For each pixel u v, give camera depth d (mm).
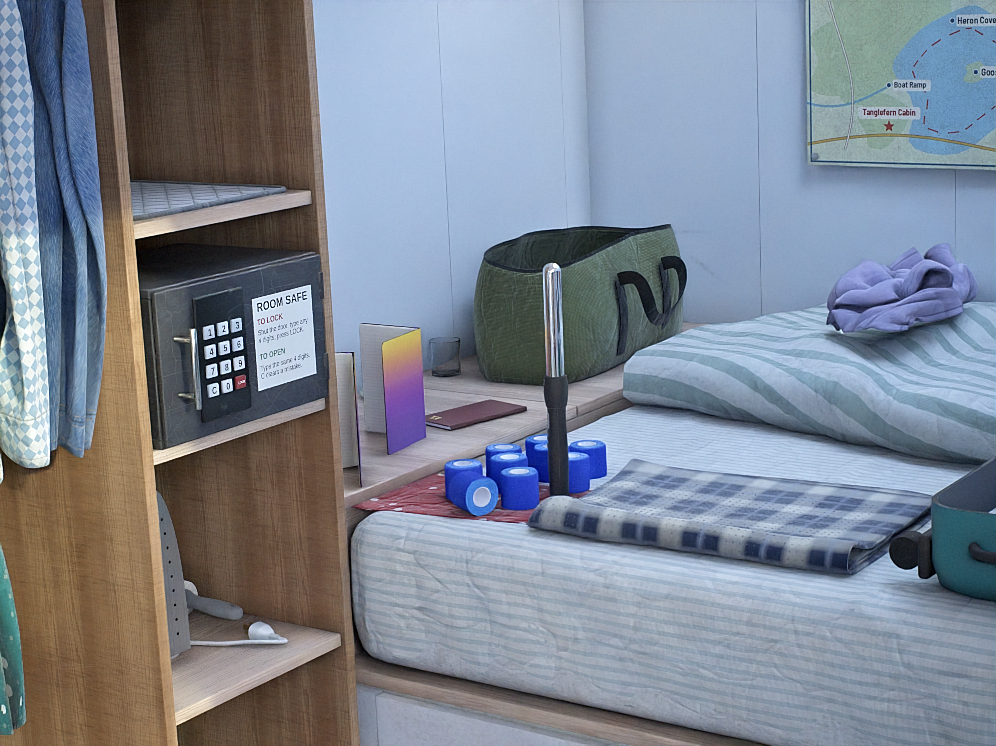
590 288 3465
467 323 3750
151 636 2428
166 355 2373
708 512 2660
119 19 2735
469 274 3742
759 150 3821
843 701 2356
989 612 2276
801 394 3084
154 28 2699
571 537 2638
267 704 2835
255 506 2769
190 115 2693
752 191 3848
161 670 2431
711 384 3217
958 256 3627
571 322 3434
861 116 3662
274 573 2774
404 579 2724
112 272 2340
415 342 3091
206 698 2508
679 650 2474
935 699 2283
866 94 3648
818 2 3667
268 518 2759
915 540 2359
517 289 3451
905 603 2324
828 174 3746
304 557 2734
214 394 2436
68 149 2205
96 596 2473
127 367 2357
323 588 2725
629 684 2538
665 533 2546
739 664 2430
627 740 2552
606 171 4034
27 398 2203
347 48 3390
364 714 2794
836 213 3753
